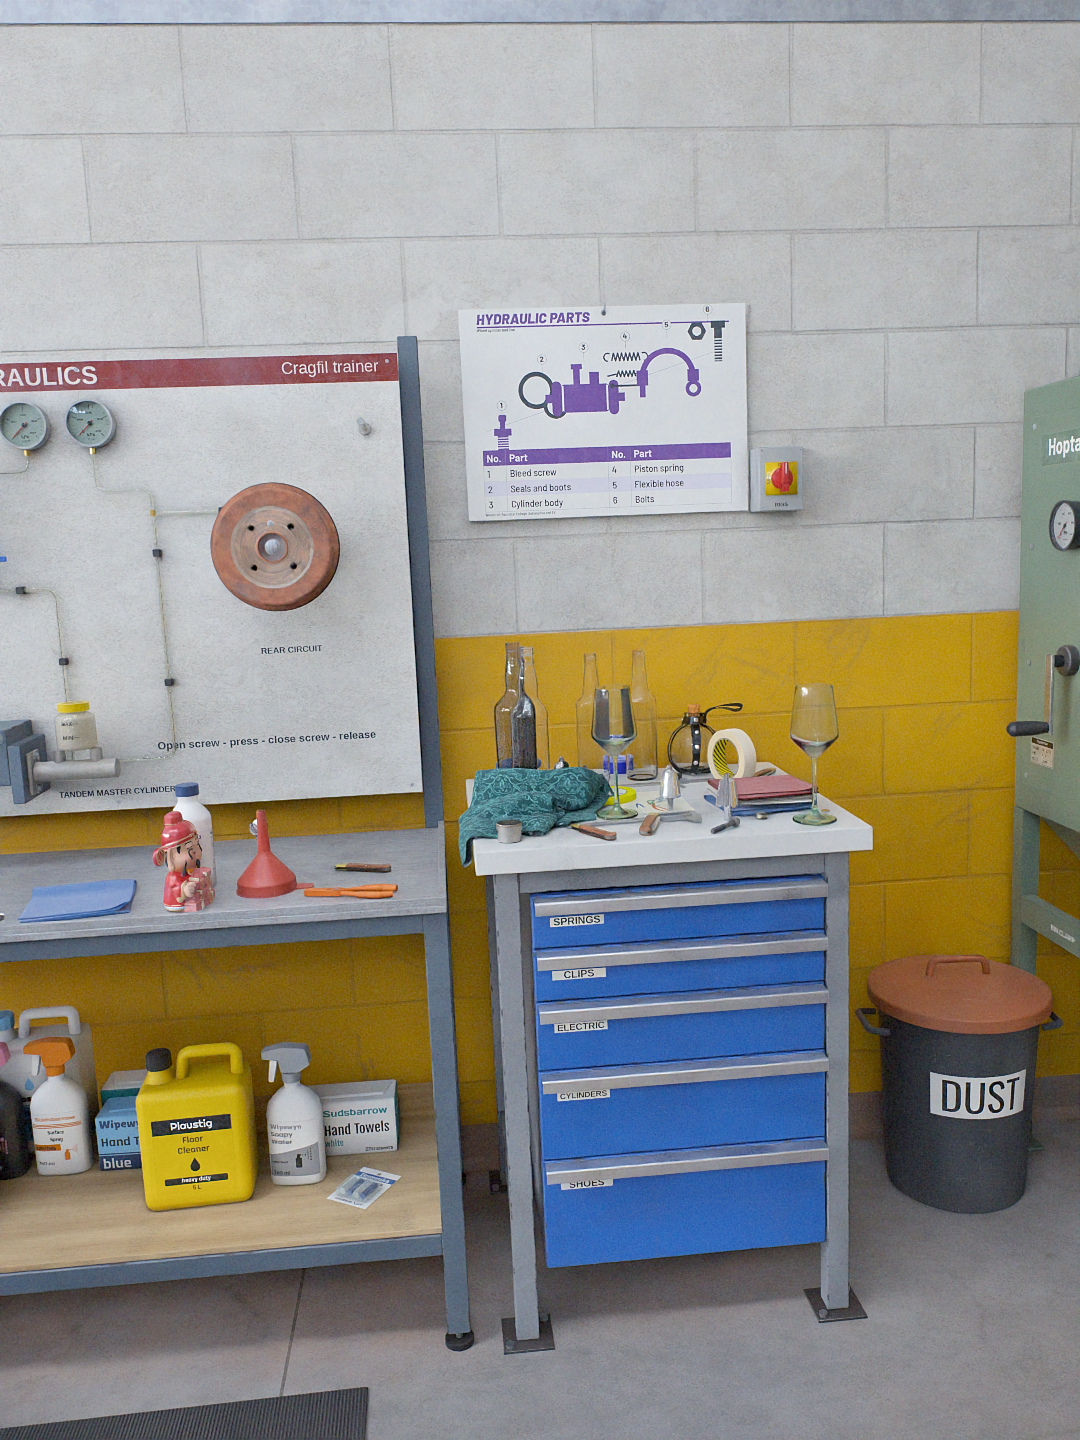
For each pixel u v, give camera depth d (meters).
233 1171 2.039
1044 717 2.242
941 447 2.439
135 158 2.212
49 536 2.177
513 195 2.285
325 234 2.264
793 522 2.434
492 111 2.258
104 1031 2.463
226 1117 2.022
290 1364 1.973
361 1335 2.039
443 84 2.242
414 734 2.297
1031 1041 2.289
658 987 1.926
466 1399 1.874
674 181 2.309
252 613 2.233
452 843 2.471
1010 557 2.489
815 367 2.390
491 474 2.348
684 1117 1.965
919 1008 2.276
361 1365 1.963
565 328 2.320
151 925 1.812
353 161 2.248
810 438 2.411
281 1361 1.981
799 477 2.351
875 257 2.367
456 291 2.302
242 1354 2.003
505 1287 2.155
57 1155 2.166
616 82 2.271
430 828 2.371
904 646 2.497
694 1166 1.948
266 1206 2.044
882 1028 2.357
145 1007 2.463
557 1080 1.905
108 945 1.832
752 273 2.349
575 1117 1.947
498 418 2.333
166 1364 1.986
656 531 2.410
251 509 2.044
